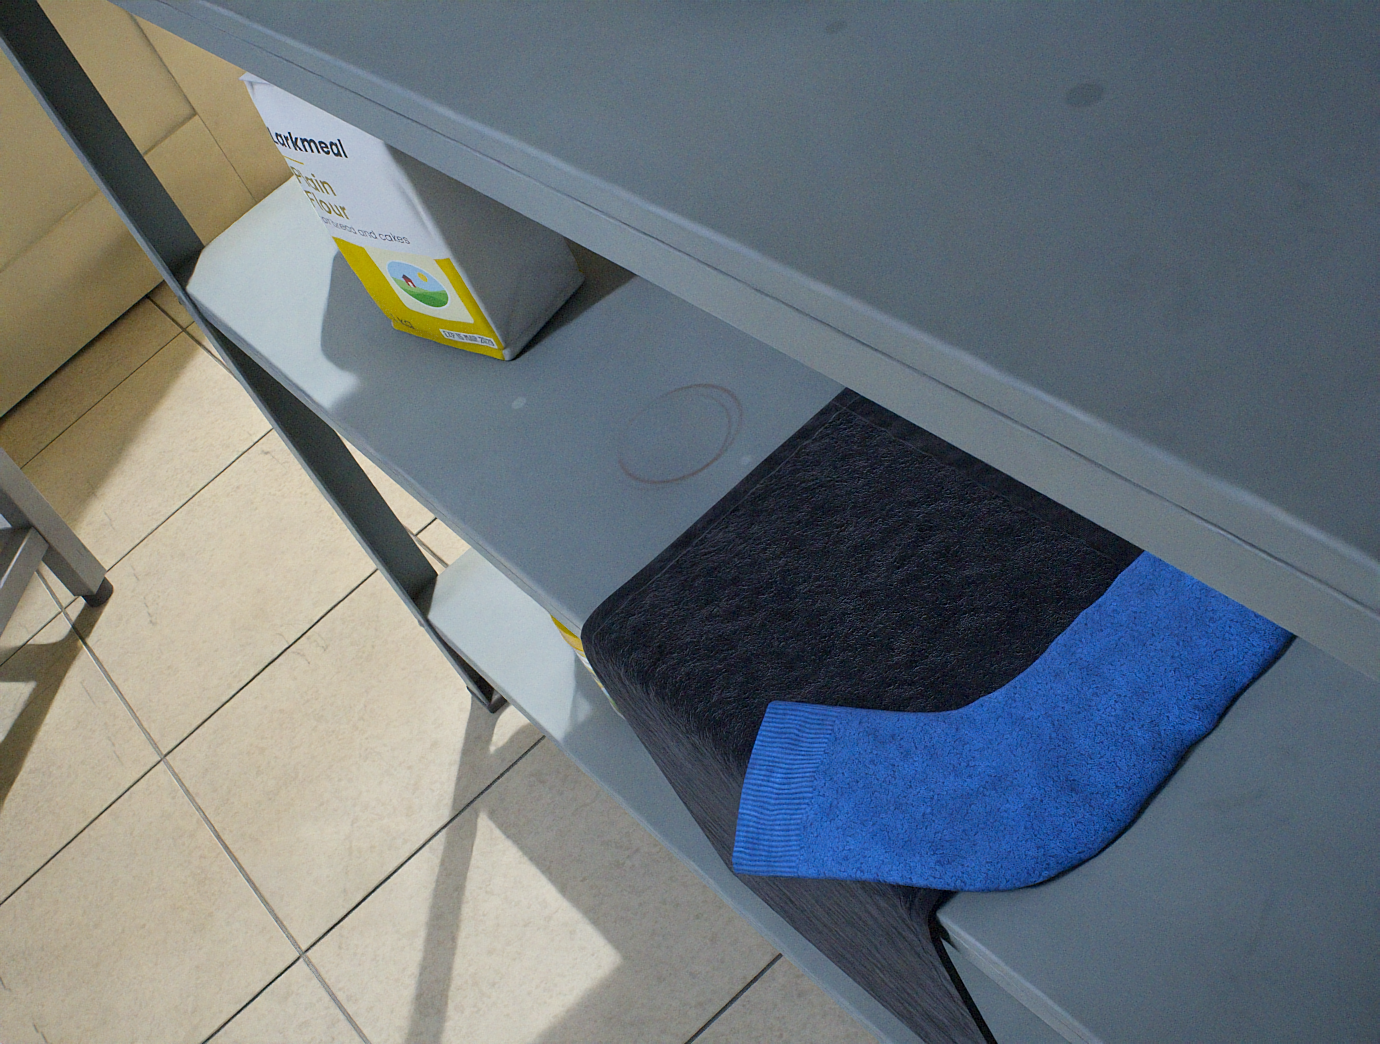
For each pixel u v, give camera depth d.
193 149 2.264
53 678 1.821
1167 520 0.280
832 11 0.396
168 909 1.520
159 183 1.200
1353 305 0.272
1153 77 0.333
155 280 2.305
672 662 0.778
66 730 1.752
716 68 0.398
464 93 0.438
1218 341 0.279
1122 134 0.325
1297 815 0.613
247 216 1.243
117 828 1.620
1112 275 0.299
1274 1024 0.563
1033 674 0.689
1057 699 0.676
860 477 0.813
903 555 0.770
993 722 0.681
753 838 0.699
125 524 1.964
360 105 0.494
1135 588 0.698
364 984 1.380
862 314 0.321
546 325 1.001
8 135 2.114
